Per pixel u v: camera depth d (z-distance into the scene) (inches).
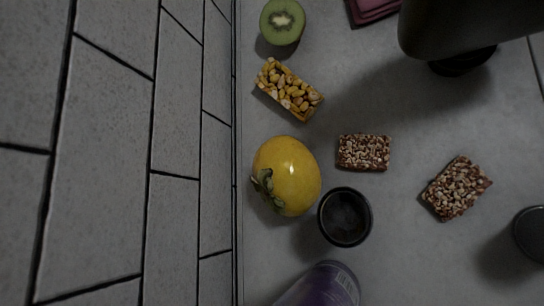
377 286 10.51
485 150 10.08
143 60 9.20
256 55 14.62
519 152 9.71
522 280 9.05
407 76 11.60
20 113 5.72
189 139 11.21
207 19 13.65
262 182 10.26
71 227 6.43
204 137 12.29
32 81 5.99
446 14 6.24
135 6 9.11
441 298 9.71
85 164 6.91
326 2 13.70
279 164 9.87
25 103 5.83
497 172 9.83
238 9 15.69
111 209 7.47
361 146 11.21
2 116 5.44
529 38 10.36
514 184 9.59
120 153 7.94
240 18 15.55
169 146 10.01
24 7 6.02
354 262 10.96
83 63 7.15
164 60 10.23
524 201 9.41
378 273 10.58
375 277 10.59
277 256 12.15
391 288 10.32
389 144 11.15
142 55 9.18
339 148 11.79
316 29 13.61
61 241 6.20
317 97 12.31
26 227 5.61
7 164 5.43
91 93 7.27
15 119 5.63
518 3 6.49
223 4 15.58
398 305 10.14
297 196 9.89
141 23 9.29
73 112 6.76
